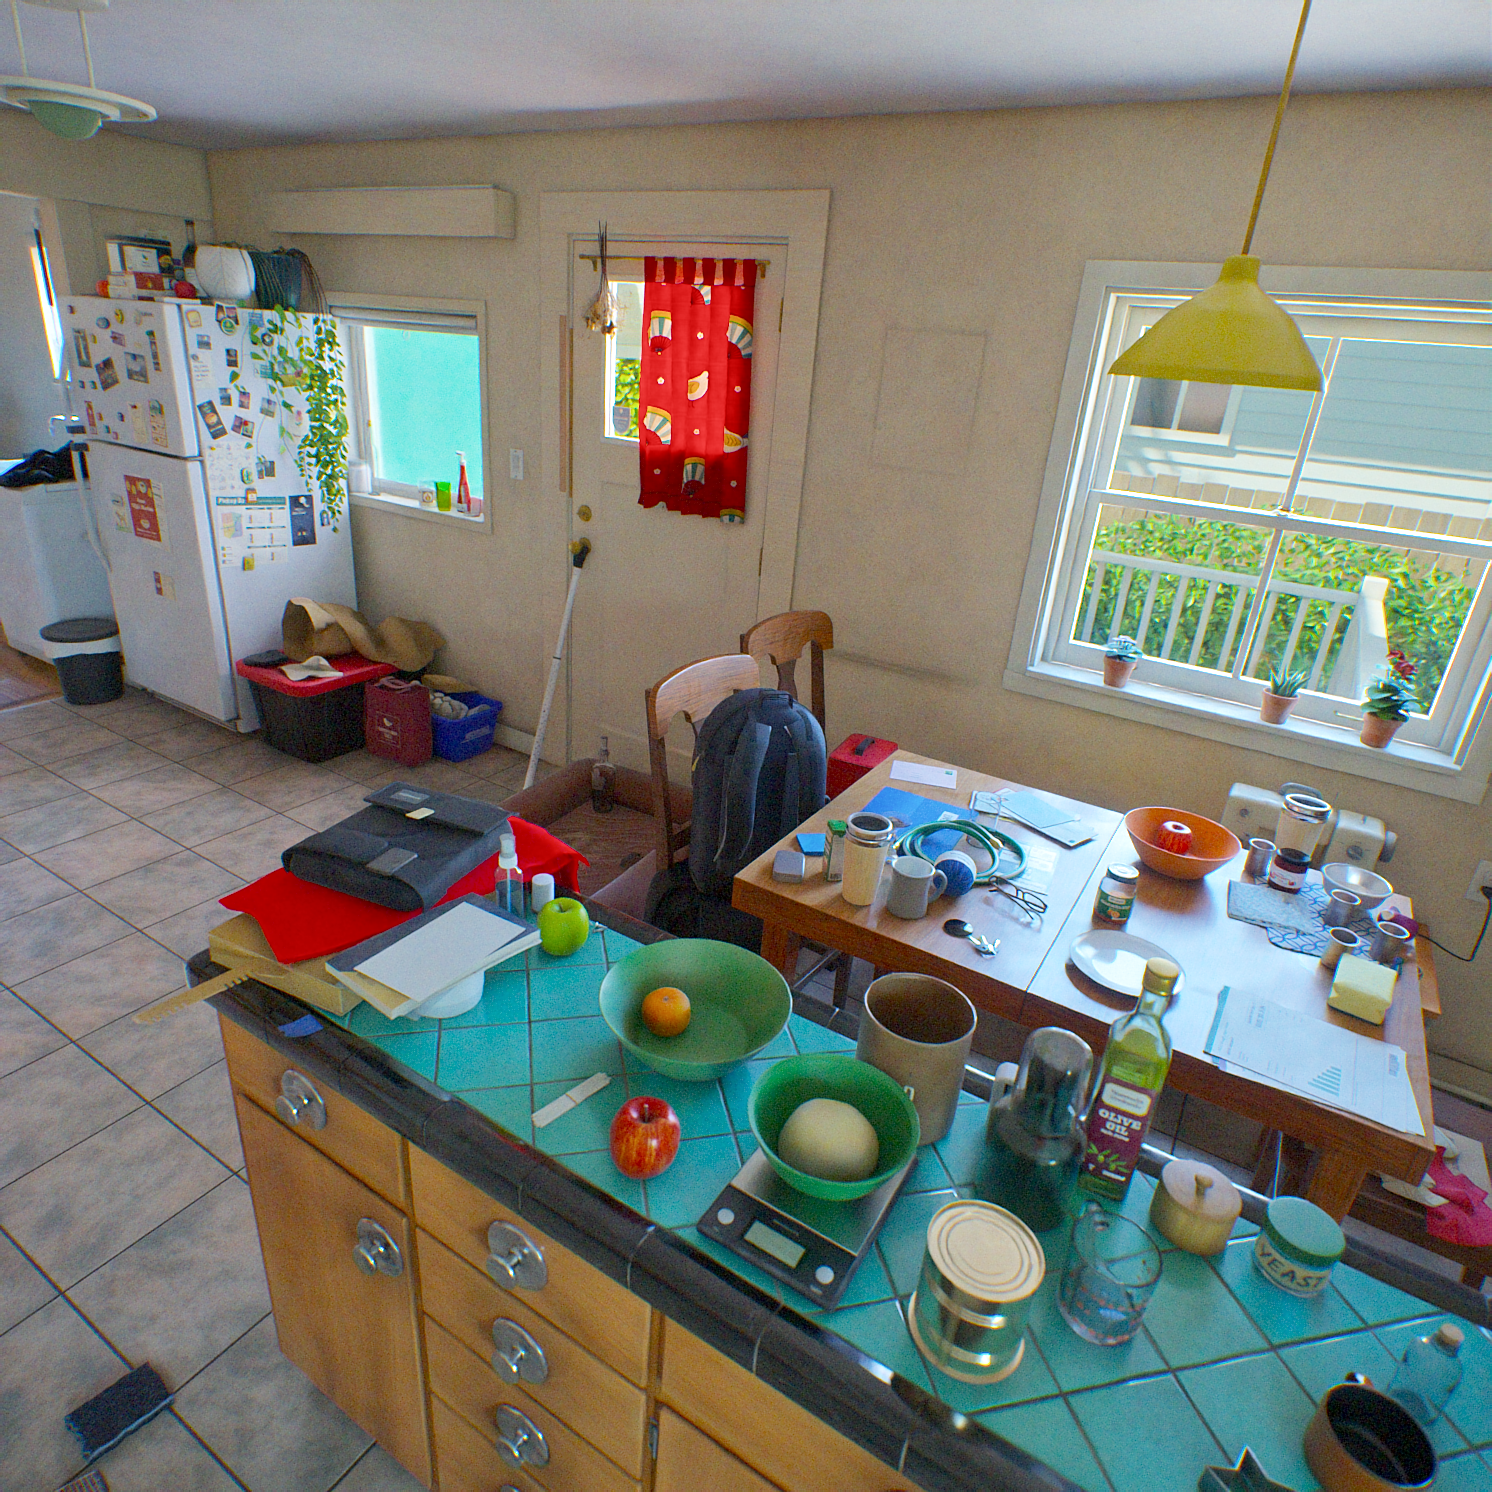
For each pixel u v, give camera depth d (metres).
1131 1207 1.008
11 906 2.851
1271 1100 1.443
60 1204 1.931
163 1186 1.990
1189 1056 1.493
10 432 5.840
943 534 2.864
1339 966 1.666
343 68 2.559
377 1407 1.414
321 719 3.834
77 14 2.240
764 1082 1.011
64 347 3.735
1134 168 2.325
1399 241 2.101
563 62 2.341
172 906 2.913
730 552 3.292
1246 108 2.174
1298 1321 0.898
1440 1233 1.574
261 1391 1.627
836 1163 0.940
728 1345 0.863
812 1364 0.822
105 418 3.752
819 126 2.697
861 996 2.757
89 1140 2.084
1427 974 2.261
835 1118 0.974
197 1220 1.922
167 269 3.699
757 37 2.034
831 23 1.910
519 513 3.764
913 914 1.787
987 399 2.677
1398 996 1.678
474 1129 1.033
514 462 3.686
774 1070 1.027
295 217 3.798
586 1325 1.019
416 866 1.314
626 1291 0.958
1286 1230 0.921
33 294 5.218
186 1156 2.065
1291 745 2.511
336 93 2.858
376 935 1.222
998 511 2.755
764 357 3.004
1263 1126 2.276
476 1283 1.125
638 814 3.430
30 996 2.494
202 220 4.196
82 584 4.481
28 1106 2.158
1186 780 2.699
